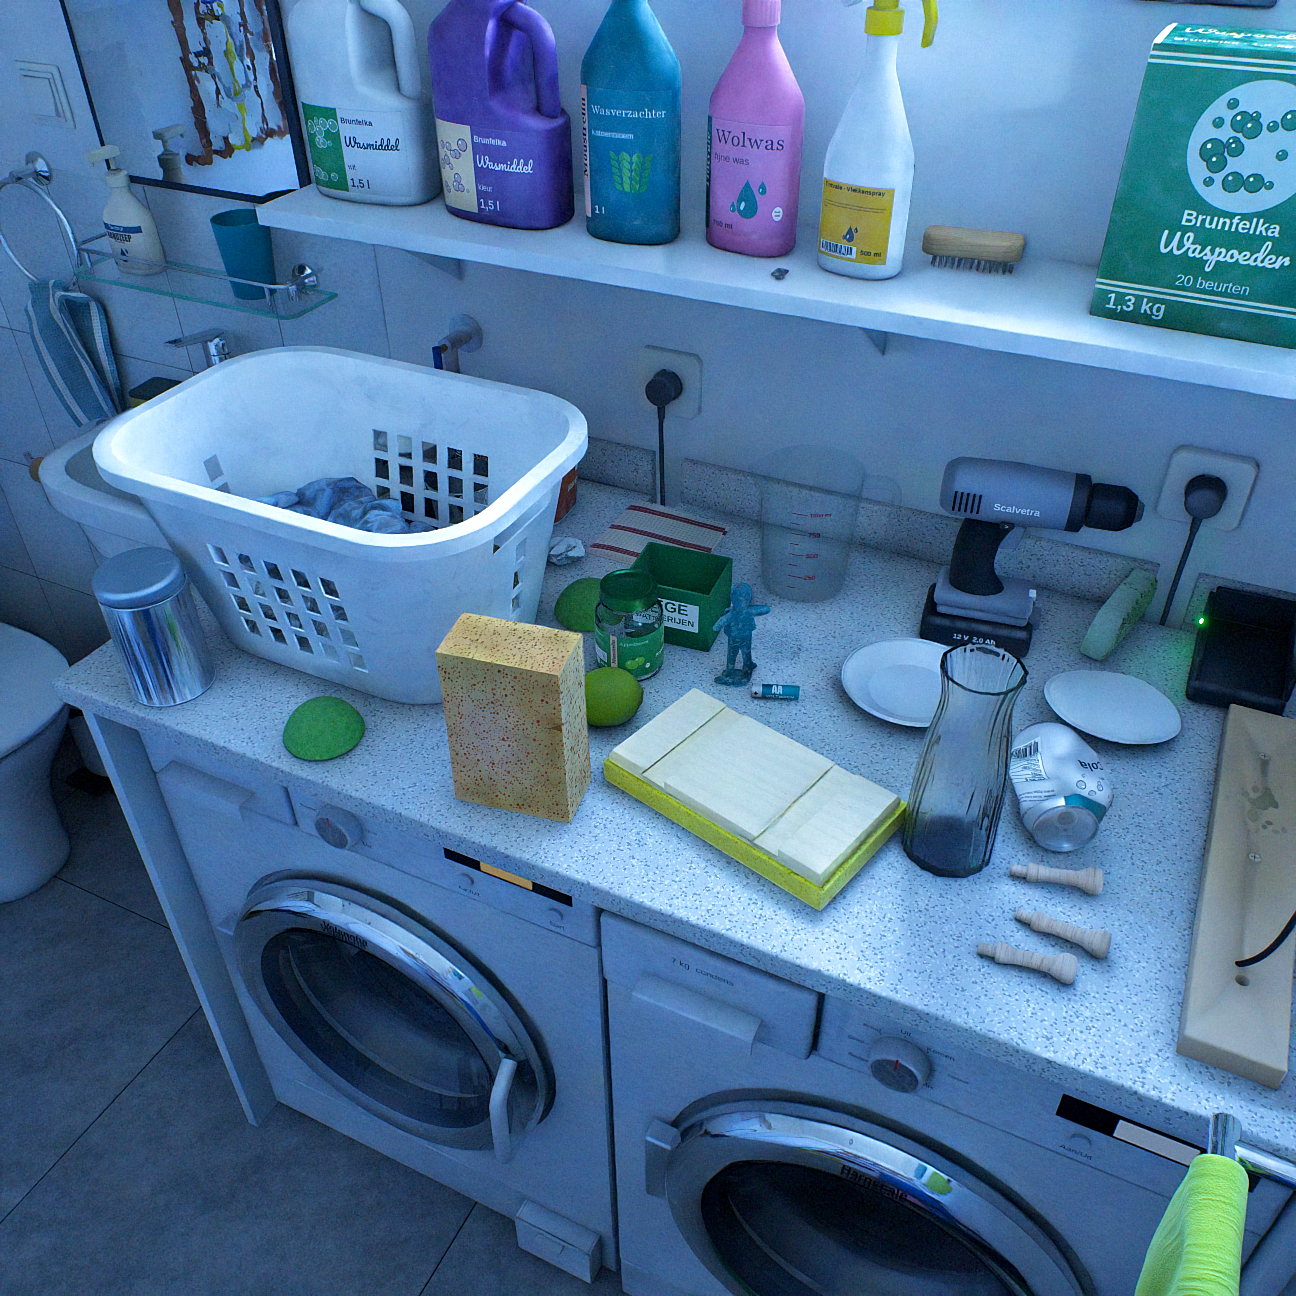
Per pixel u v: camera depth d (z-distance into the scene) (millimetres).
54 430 2058
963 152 1139
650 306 1389
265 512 1036
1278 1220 926
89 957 2052
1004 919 969
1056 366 1215
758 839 1002
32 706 1894
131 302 1784
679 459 1495
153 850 1418
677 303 1370
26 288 1875
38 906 2144
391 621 1093
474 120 1190
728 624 1167
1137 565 1282
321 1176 1731
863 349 1299
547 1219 1571
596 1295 1595
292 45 1249
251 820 1334
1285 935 857
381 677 1170
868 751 1133
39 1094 1843
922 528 1376
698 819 1033
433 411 1281
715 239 1181
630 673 1153
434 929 1306
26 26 1573
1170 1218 709
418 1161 1694
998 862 1019
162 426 1217
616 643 1185
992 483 1148
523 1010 1319
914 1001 906
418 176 1291
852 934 958
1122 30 1025
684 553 1289
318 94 1261
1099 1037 880
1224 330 993
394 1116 1522
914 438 1333
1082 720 1120
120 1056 1895
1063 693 1153
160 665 1164
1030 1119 977
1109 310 1028
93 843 2267
